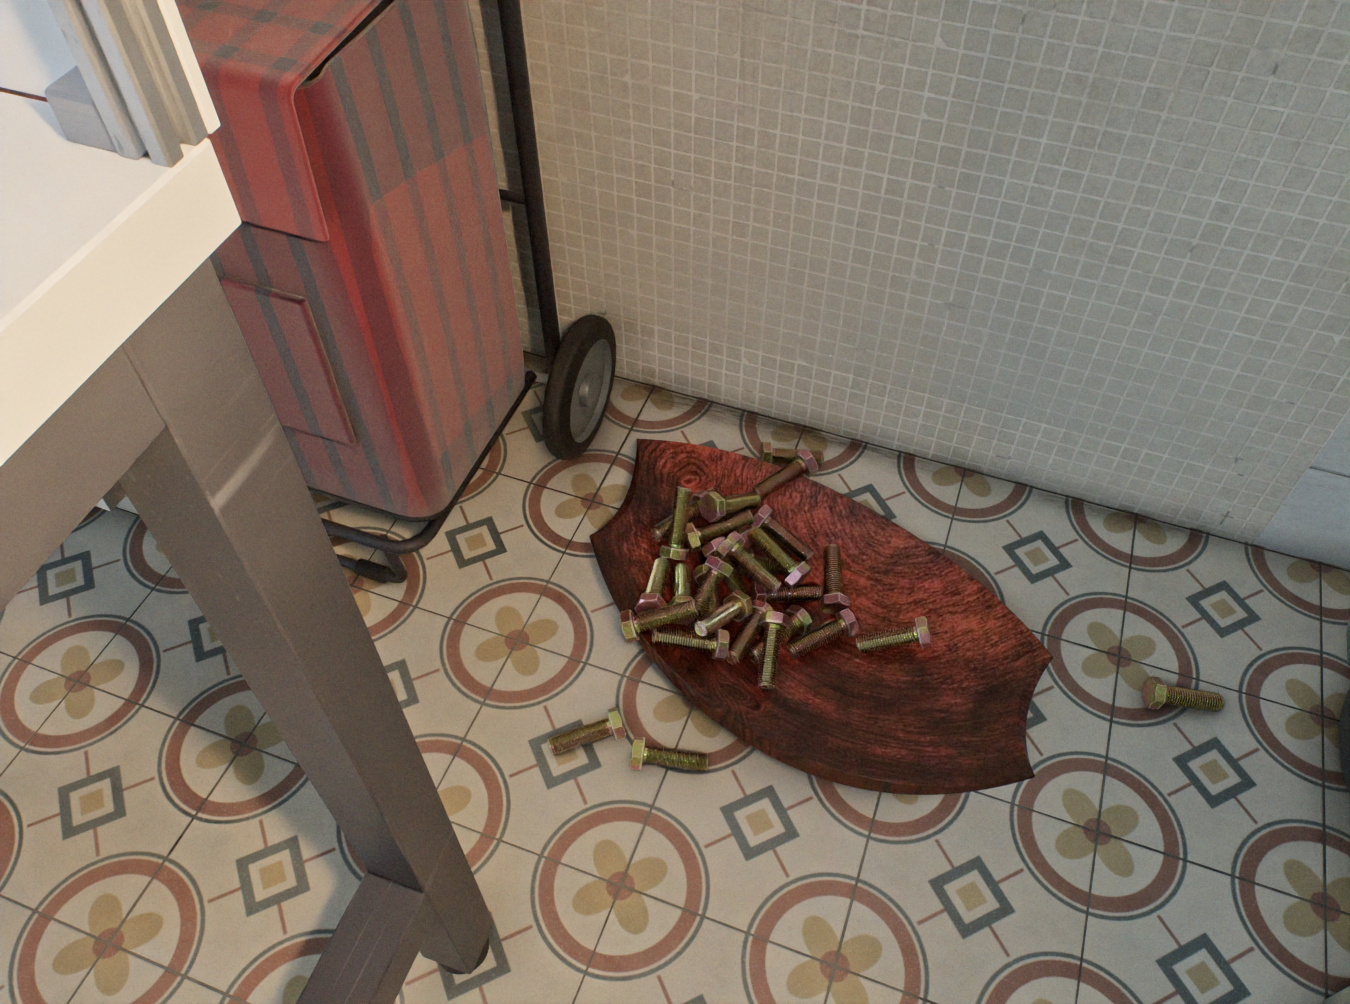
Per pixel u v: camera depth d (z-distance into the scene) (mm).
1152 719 1056
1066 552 1184
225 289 854
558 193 1169
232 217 349
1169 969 907
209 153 332
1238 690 1077
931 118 953
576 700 1065
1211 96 856
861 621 1106
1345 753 980
